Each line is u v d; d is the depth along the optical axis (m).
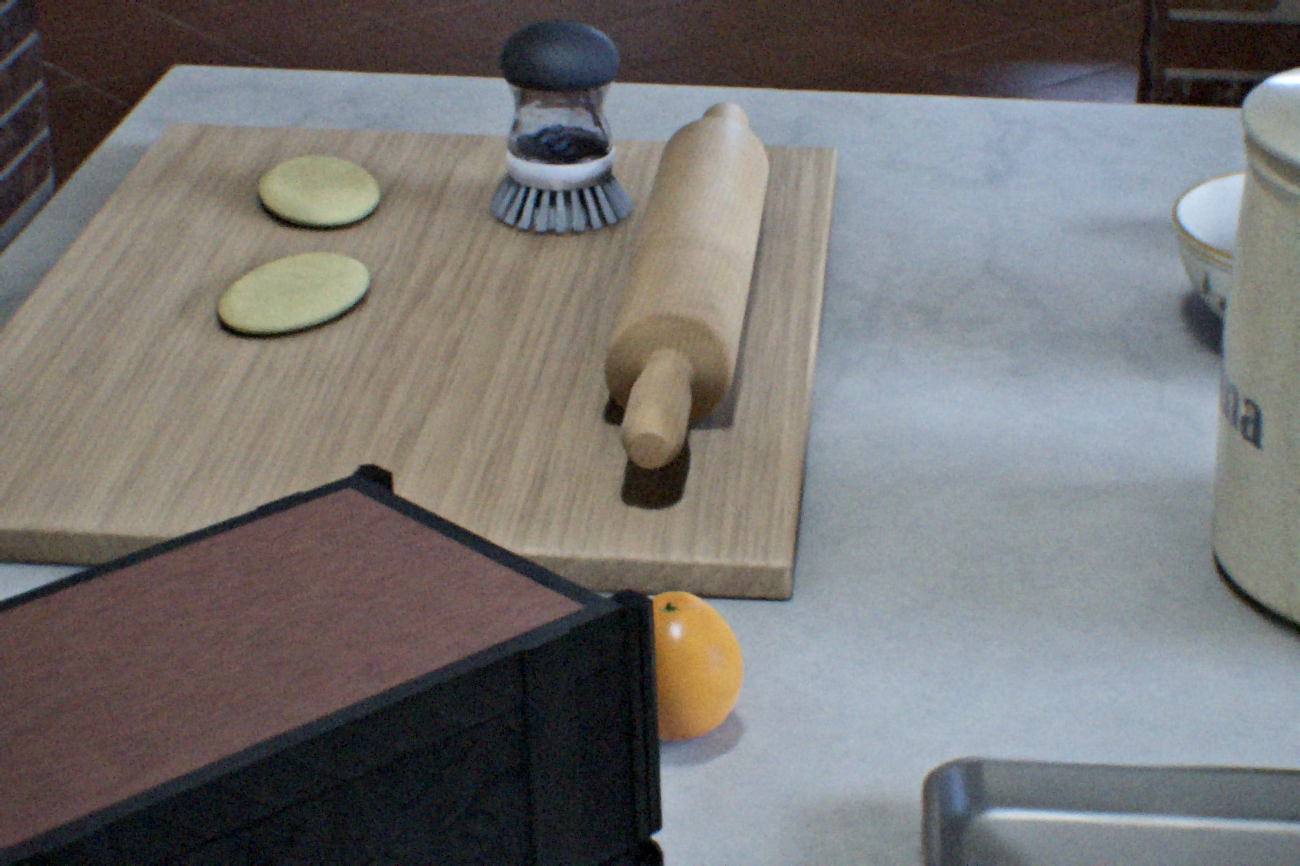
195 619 0.814
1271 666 1.040
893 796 0.956
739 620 1.069
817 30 4.914
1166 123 1.623
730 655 0.971
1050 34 4.911
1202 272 1.283
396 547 0.855
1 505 1.114
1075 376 1.286
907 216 1.477
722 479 1.141
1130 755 0.981
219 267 1.352
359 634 0.802
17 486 1.129
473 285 1.334
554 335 1.278
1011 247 1.437
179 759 0.738
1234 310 1.057
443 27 4.912
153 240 1.385
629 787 0.836
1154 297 1.376
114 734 0.752
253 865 0.746
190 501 1.118
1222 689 1.024
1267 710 1.011
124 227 1.401
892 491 1.173
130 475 1.140
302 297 1.288
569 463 1.154
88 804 0.718
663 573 1.081
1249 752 0.984
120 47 4.786
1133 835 0.932
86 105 4.495
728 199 1.298
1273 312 1.025
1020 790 0.943
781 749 0.983
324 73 1.697
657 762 0.834
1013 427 1.234
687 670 0.959
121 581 0.840
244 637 0.803
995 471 1.192
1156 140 1.595
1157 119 1.630
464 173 1.480
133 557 0.856
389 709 0.762
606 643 0.812
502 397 1.214
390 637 0.799
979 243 1.442
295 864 0.755
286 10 5.000
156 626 0.811
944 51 4.812
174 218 1.414
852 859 0.920
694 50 4.799
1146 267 1.413
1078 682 1.028
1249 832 0.934
